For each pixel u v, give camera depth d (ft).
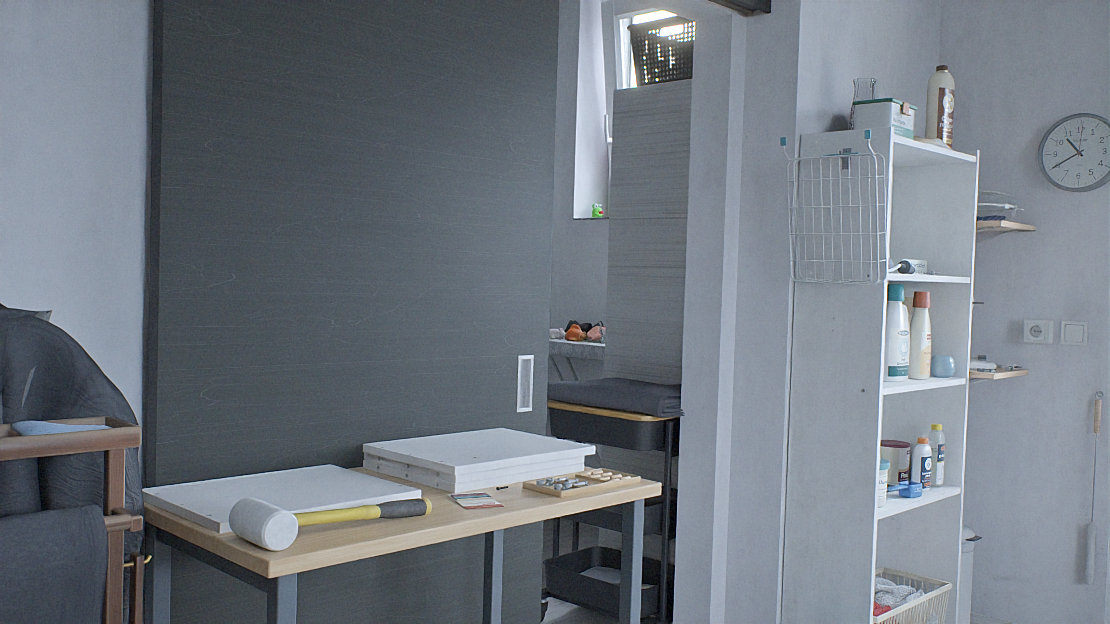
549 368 16.250
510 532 7.664
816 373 9.494
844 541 9.297
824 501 9.440
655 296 11.393
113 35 5.612
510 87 7.446
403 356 6.864
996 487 11.248
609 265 11.883
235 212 5.937
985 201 11.321
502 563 7.620
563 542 14.579
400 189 6.779
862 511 9.168
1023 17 11.022
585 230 15.675
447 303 7.117
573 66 15.843
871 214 9.094
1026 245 11.009
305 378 6.328
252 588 6.135
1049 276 10.842
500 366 7.508
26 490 4.814
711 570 9.979
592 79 16.014
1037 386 10.934
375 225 6.649
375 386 6.711
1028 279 10.996
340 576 6.585
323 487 5.537
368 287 6.633
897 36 10.938
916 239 10.776
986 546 11.329
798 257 9.570
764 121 9.811
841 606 9.321
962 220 10.426
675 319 11.192
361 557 4.639
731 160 9.881
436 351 7.067
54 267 5.449
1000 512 11.218
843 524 9.303
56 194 5.438
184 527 4.870
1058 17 10.767
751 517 9.936
